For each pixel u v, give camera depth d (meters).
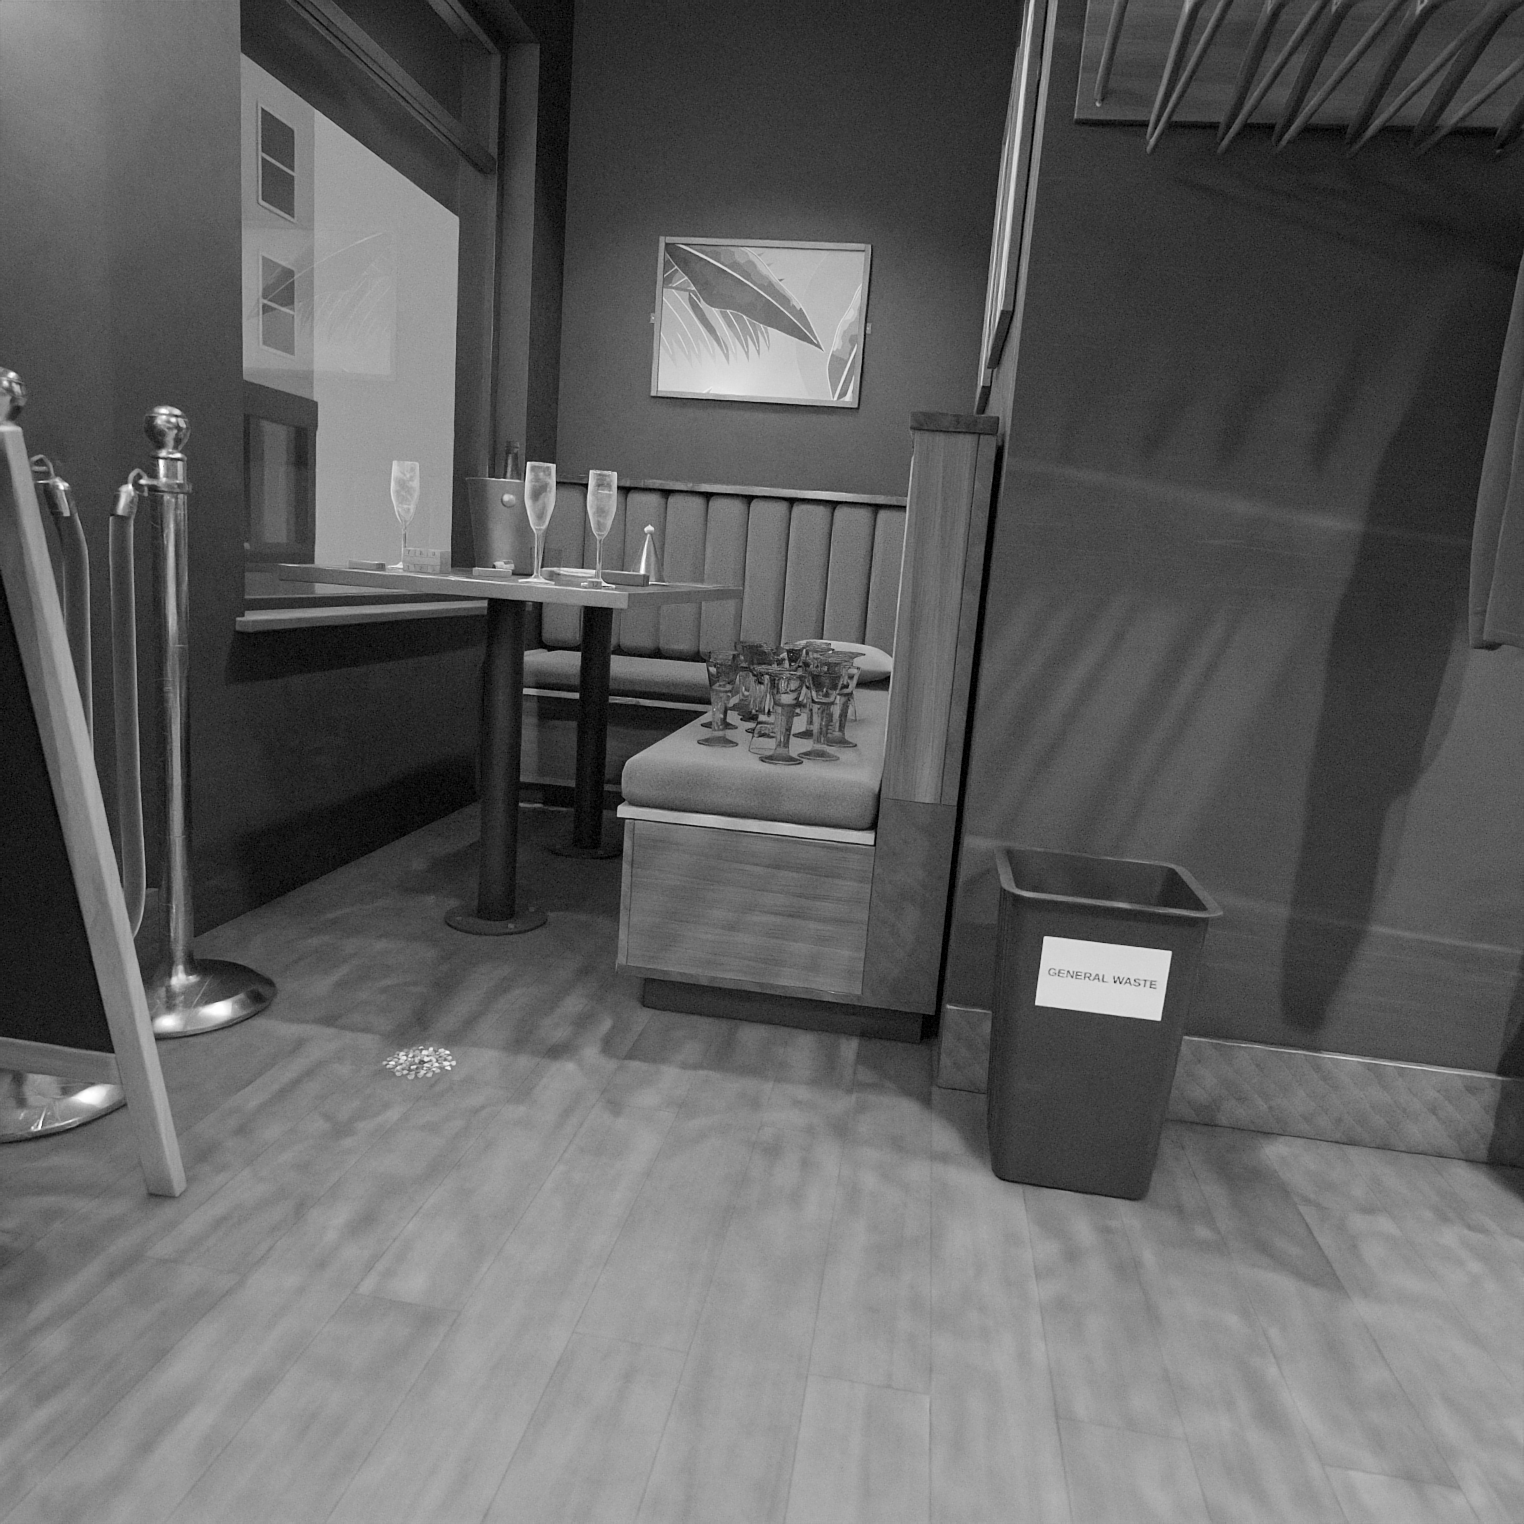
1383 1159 1.638
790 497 3.623
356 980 2.003
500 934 2.289
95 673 1.819
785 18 3.527
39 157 1.609
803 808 1.850
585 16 3.616
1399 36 1.263
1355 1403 1.129
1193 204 1.513
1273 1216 1.463
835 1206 1.407
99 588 1.809
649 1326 1.161
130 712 1.646
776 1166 1.490
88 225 1.711
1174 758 1.638
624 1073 1.724
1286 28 1.446
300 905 2.380
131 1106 1.269
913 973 1.866
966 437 1.712
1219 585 1.589
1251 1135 1.681
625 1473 0.973
